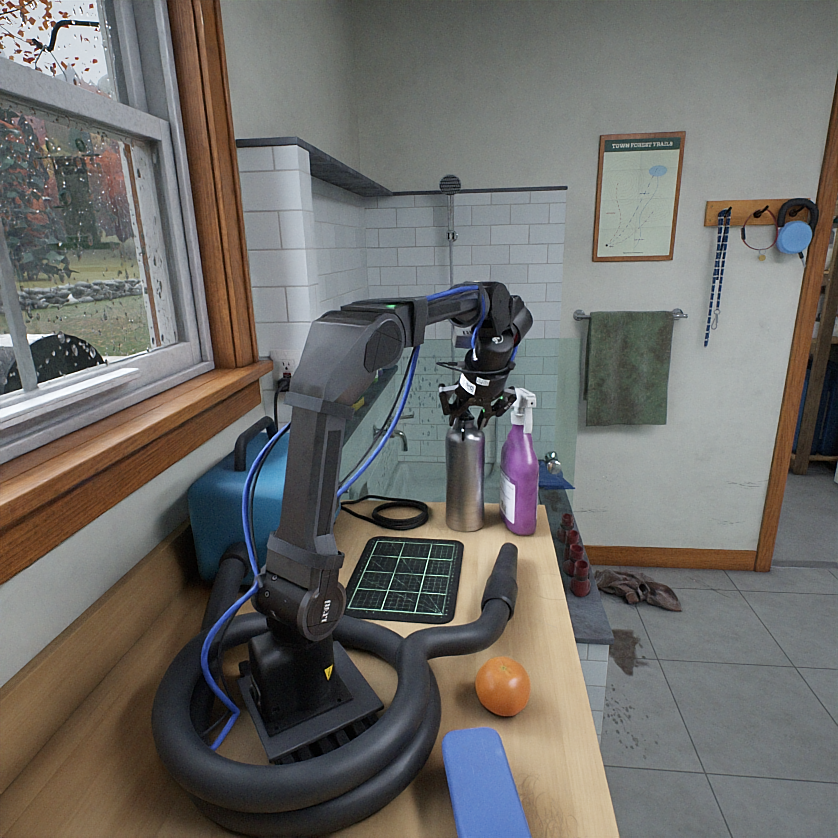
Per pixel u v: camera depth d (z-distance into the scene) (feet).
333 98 5.998
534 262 7.382
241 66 3.746
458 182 6.850
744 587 7.935
